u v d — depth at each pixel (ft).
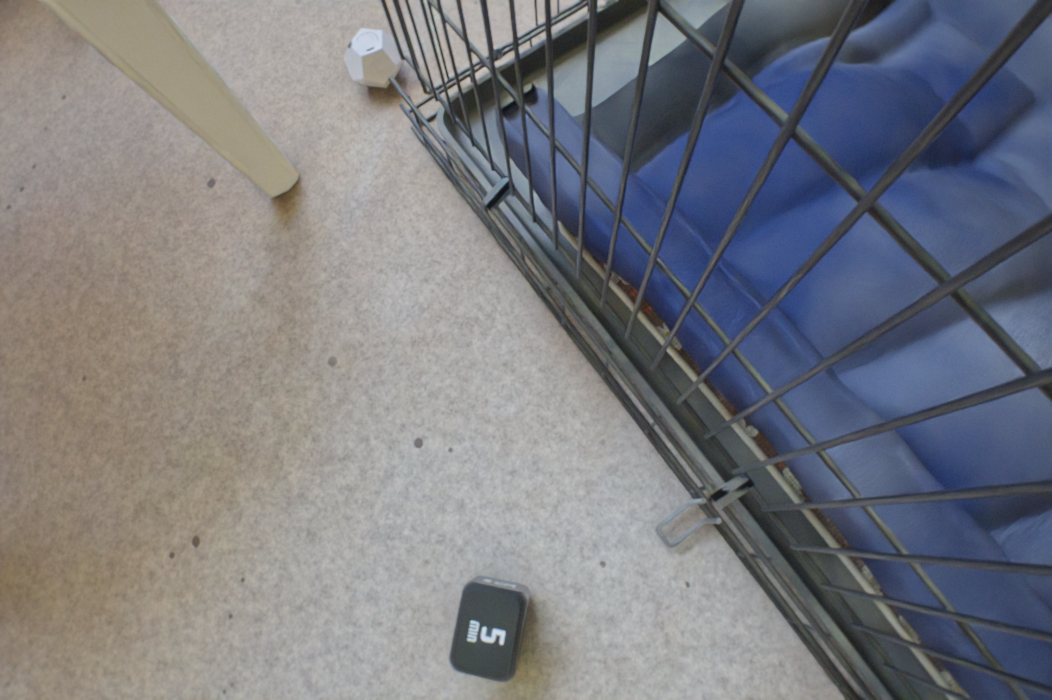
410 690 1.575
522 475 1.737
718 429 1.285
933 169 1.624
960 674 1.025
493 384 1.829
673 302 1.292
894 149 1.542
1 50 2.461
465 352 1.867
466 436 1.784
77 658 1.652
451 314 1.911
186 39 1.487
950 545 1.074
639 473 1.715
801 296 1.361
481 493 1.728
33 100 2.347
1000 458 1.167
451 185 2.061
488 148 1.588
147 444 1.845
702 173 1.561
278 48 2.322
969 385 1.219
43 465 1.846
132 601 1.695
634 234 1.088
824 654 1.399
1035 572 0.609
